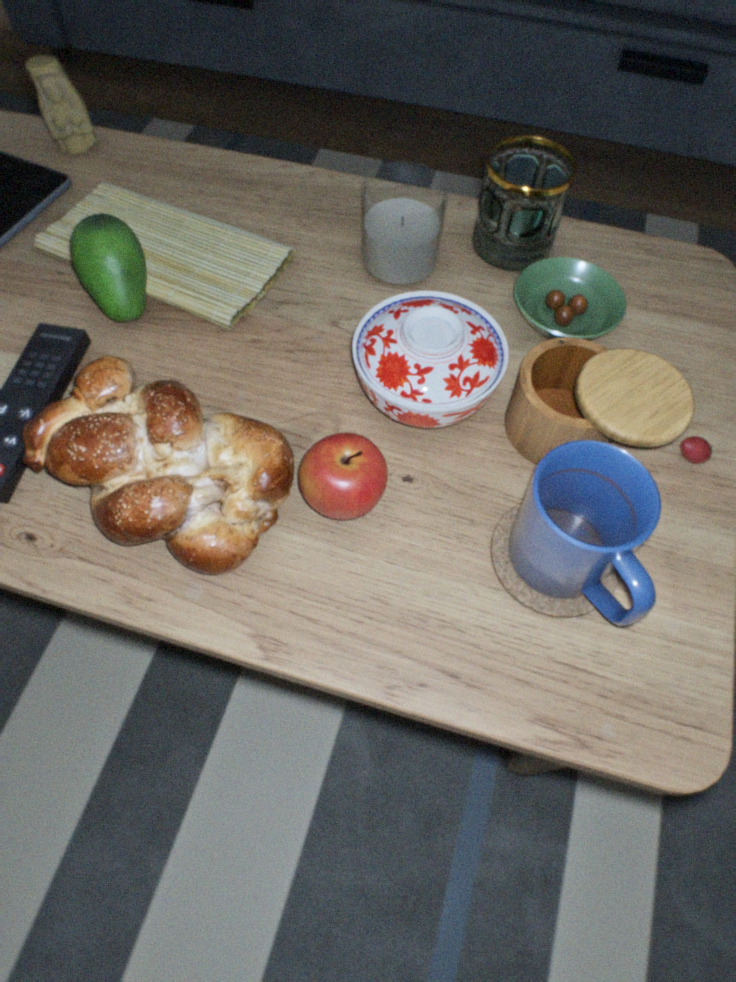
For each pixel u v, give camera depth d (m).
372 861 0.759
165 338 0.603
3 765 0.806
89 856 0.758
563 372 0.550
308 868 0.755
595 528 0.492
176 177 0.721
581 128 1.341
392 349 0.499
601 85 1.258
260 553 0.497
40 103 0.694
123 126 1.475
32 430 0.488
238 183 0.716
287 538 0.504
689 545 0.503
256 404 0.566
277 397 0.570
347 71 1.383
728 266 0.659
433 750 0.821
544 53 1.240
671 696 0.446
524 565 0.461
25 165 0.718
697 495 0.525
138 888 0.742
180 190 0.710
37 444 0.490
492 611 0.476
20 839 0.765
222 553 0.462
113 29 1.449
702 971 0.705
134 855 0.759
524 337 0.607
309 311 0.621
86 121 0.719
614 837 0.772
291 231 0.677
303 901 0.738
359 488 0.462
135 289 0.587
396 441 0.549
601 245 0.672
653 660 0.459
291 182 0.718
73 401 0.507
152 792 0.793
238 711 0.842
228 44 1.406
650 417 0.475
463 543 0.503
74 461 0.465
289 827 0.776
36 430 0.487
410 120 1.500
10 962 0.704
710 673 0.454
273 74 1.436
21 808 0.782
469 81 1.327
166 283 0.623
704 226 1.320
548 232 0.617
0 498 0.507
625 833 0.774
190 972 0.702
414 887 0.746
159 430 0.468
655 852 0.764
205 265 0.640
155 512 0.444
